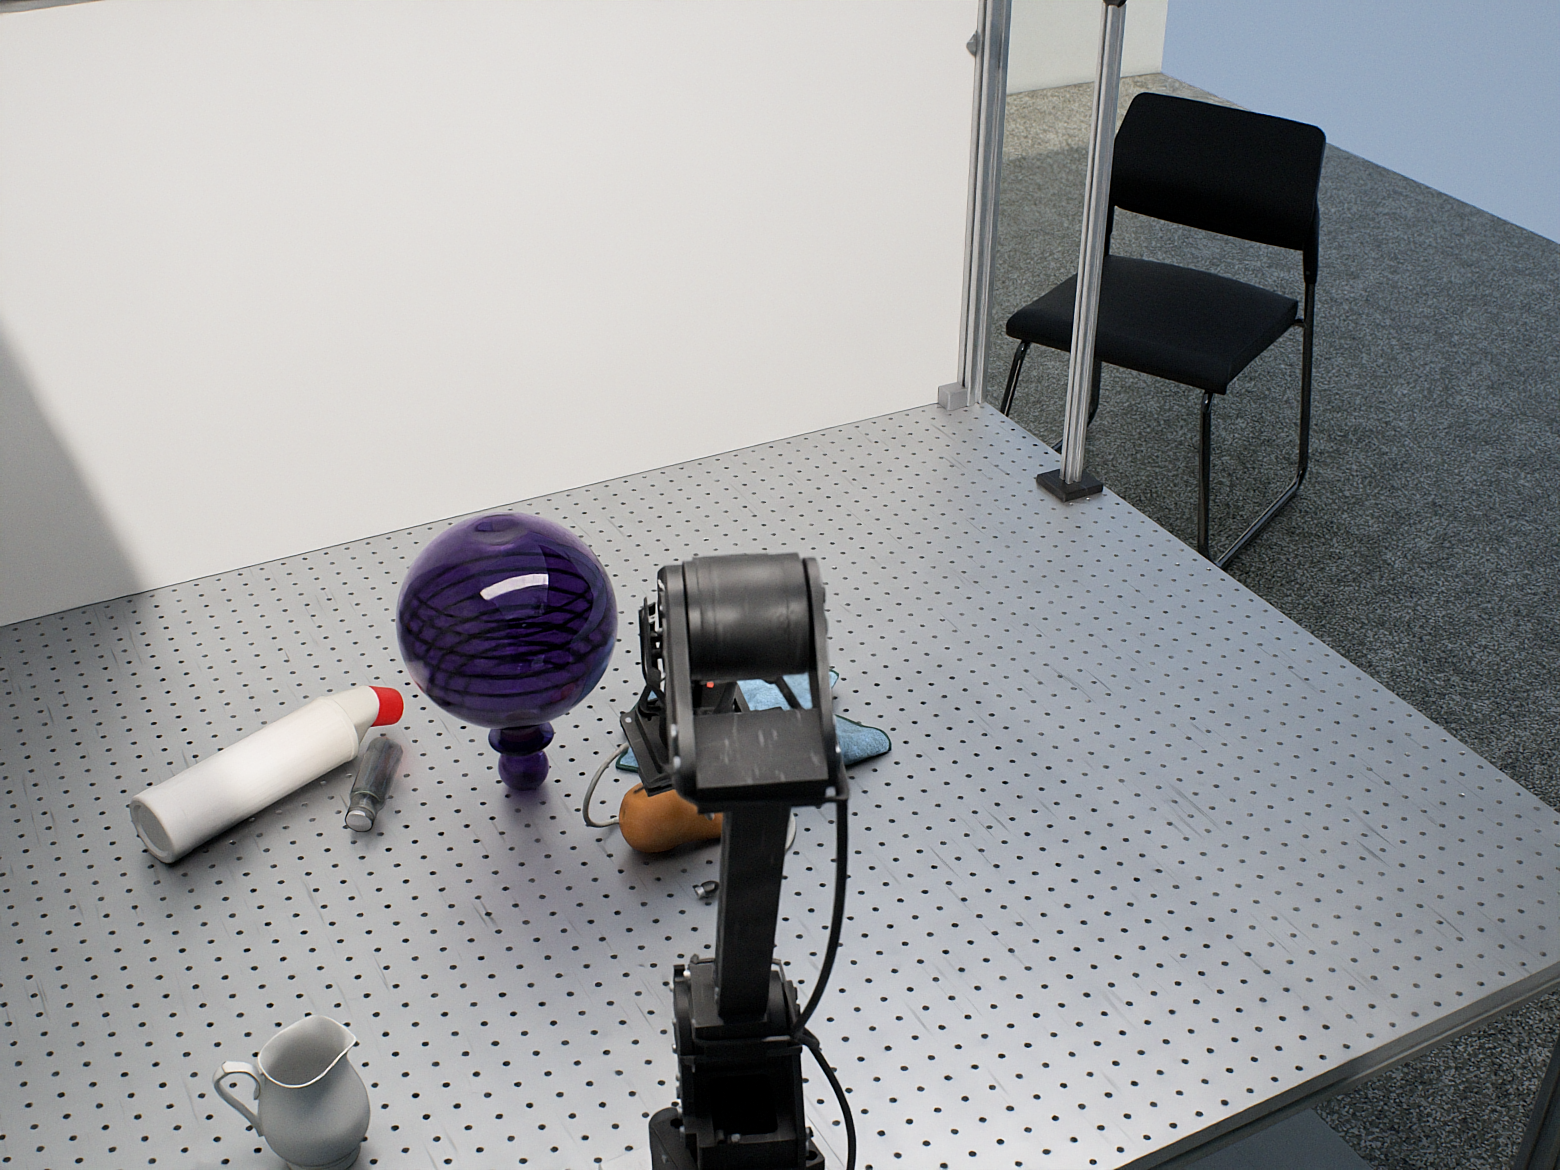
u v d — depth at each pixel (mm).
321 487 2119
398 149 1967
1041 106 6348
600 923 1613
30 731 1847
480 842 1706
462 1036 1496
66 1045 1480
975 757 1820
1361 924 1613
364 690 1806
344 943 1589
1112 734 1853
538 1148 1397
